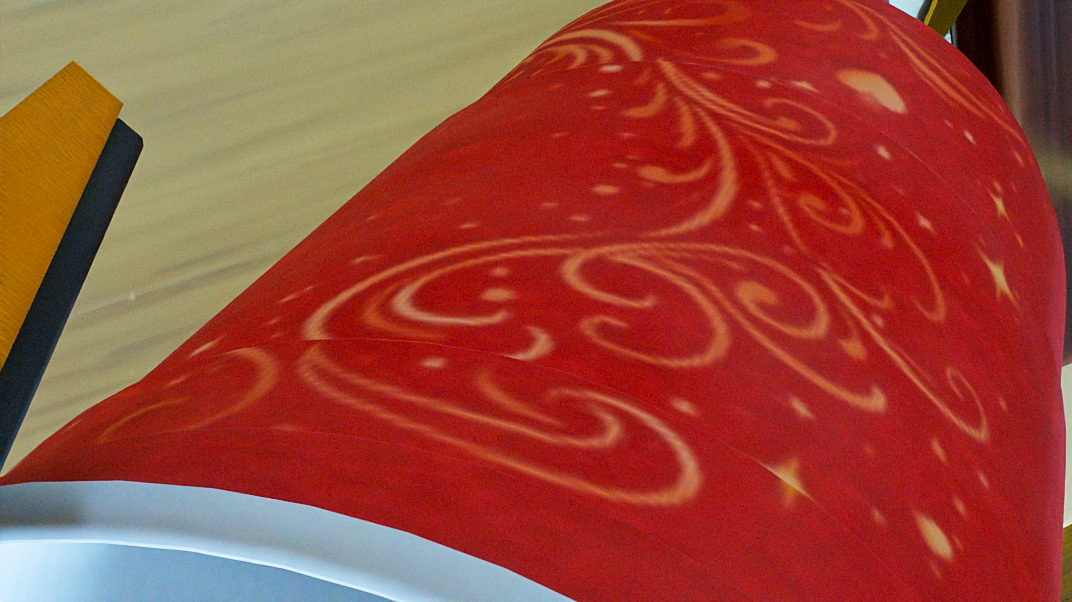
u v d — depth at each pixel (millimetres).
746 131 156
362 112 347
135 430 118
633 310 130
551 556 101
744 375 128
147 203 331
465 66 356
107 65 323
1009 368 154
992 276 161
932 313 148
